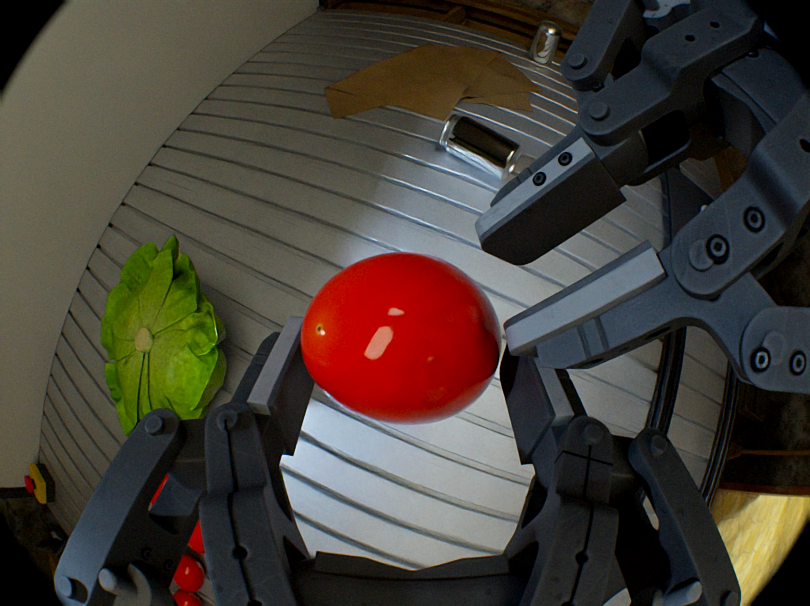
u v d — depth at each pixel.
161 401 0.276
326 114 0.505
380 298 0.069
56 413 0.323
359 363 0.065
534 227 0.073
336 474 0.338
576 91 0.060
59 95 0.183
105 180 0.388
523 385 0.082
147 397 0.267
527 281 0.410
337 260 0.414
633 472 0.052
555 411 0.065
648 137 0.056
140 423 0.050
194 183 0.458
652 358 0.379
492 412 0.362
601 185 0.060
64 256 0.346
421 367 0.069
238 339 0.382
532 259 0.086
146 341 0.276
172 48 0.361
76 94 0.219
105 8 0.148
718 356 0.377
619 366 0.377
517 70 0.556
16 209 0.193
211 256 0.416
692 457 0.339
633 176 0.059
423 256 0.084
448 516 0.324
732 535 0.870
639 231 0.441
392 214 0.446
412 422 0.082
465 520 0.322
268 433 0.063
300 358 0.083
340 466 0.341
